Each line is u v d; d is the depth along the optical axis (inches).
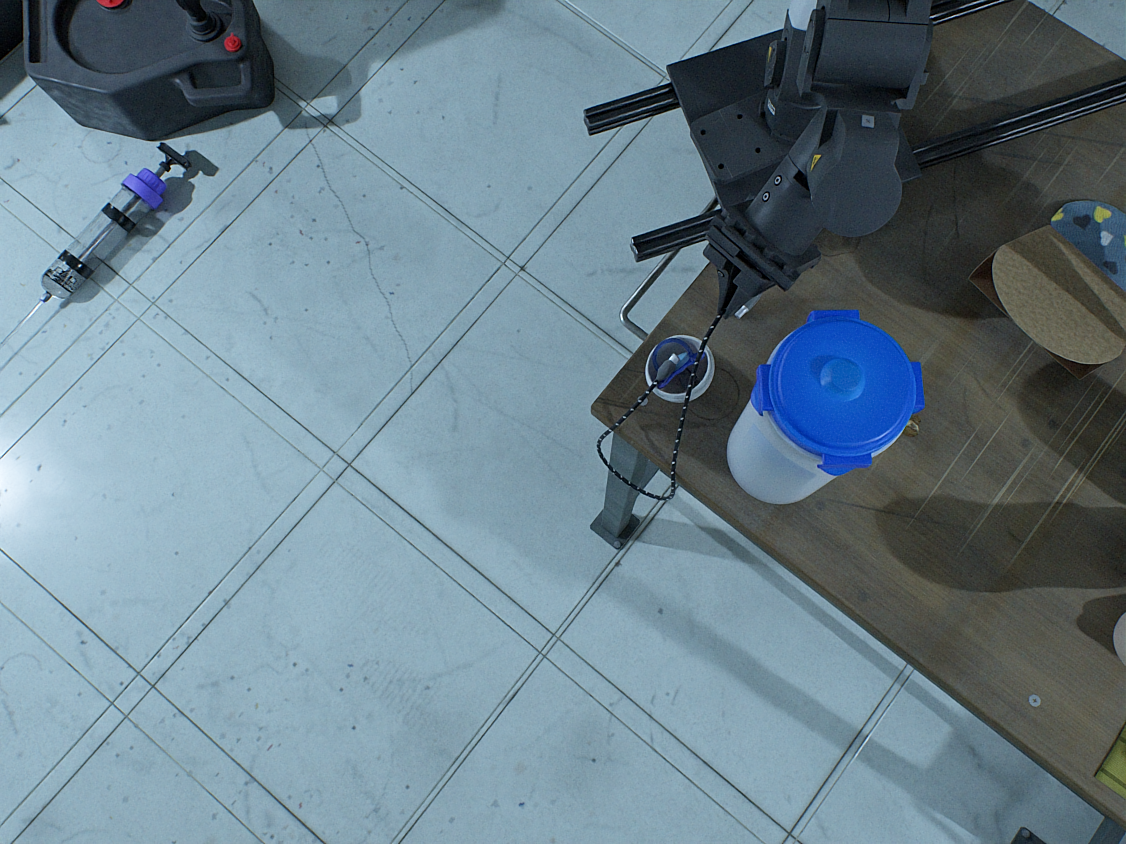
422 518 67.93
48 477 68.68
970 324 36.43
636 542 67.50
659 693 65.03
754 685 65.16
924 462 35.15
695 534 67.63
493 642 65.85
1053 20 39.55
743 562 67.15
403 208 73.73
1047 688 33.24
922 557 34.32
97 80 68.70
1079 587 34.07
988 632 33.69
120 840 62.92
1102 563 34.27
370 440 69.31
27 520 67.94
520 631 66.02
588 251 72.87
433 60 76.80
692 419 35.56
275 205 73.78
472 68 76.63
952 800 63.43
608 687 65.12
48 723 64.67
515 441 69.28
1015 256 34.60
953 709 64.80
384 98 75.99
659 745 64.23
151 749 64.24
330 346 71.04
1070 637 33.65
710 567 67.07
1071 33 39.40
